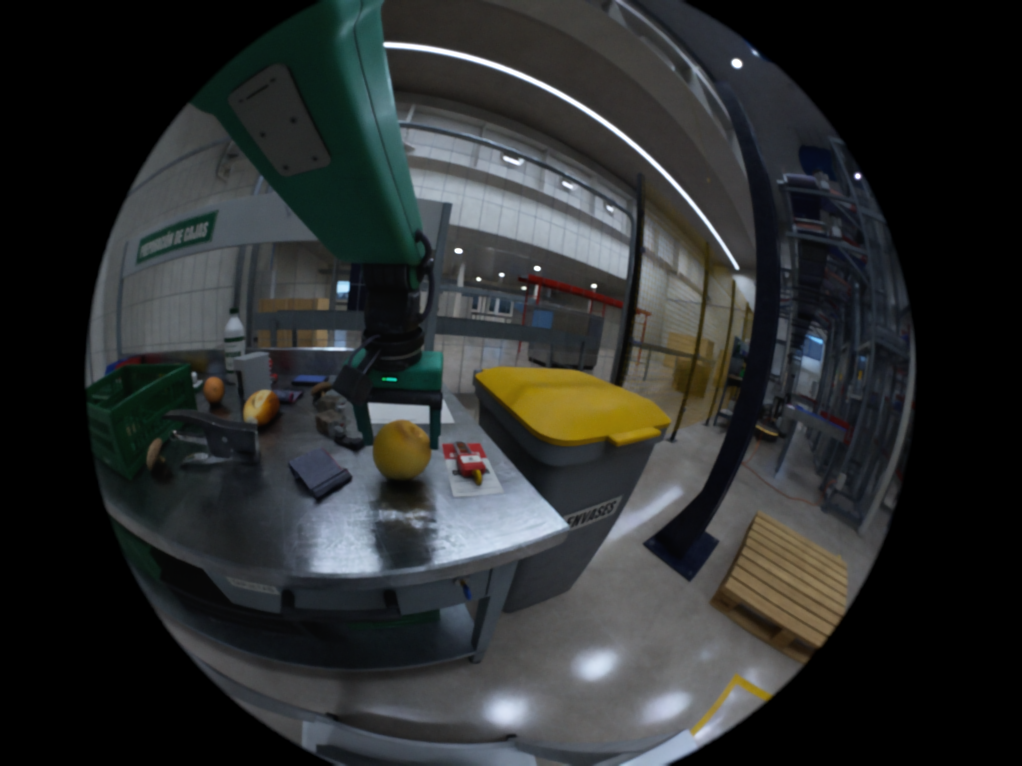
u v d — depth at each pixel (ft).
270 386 1.693
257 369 1.504
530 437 1.699
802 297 7.725
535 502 1.104
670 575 2.900
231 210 1.247
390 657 1.241
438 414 0.986
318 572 0.517
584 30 2.296
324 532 0.685
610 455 1.772
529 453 1.702
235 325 1.537
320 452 1.030
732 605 1.657
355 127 0.177
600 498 2.054
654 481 5.917
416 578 0.672
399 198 0.391
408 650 1.381
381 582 0.615
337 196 0.300
